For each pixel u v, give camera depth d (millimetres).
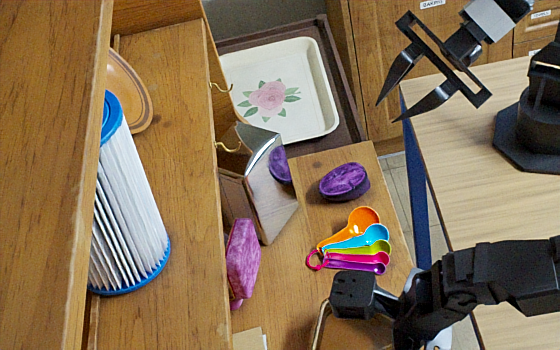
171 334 703
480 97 859
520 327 1017
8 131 409
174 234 799
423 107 876
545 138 1206
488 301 672
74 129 399
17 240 344
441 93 861
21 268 330
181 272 758
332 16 2469
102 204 675
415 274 745
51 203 358
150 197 727
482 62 2267
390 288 1140
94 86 428
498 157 1260
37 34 483
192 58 1044
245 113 1790
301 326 1120
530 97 1225
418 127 1352
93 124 407
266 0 2676
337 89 1796
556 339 994
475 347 1990
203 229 796
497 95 1376
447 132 1328
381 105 2327
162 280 755
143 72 1041
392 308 753
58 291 316
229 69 1938
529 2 845
